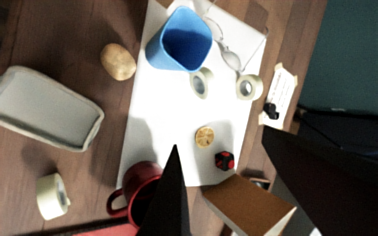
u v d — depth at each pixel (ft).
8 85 0.538
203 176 1.287
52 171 0.831
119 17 0.856
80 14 0.781
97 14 0.811
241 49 1.254
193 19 0.719
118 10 0.849
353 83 3.788
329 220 0.185
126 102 0.941
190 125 1.158
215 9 1.100
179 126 1.120
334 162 0.167
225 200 1.196
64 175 0.858
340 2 1.895
